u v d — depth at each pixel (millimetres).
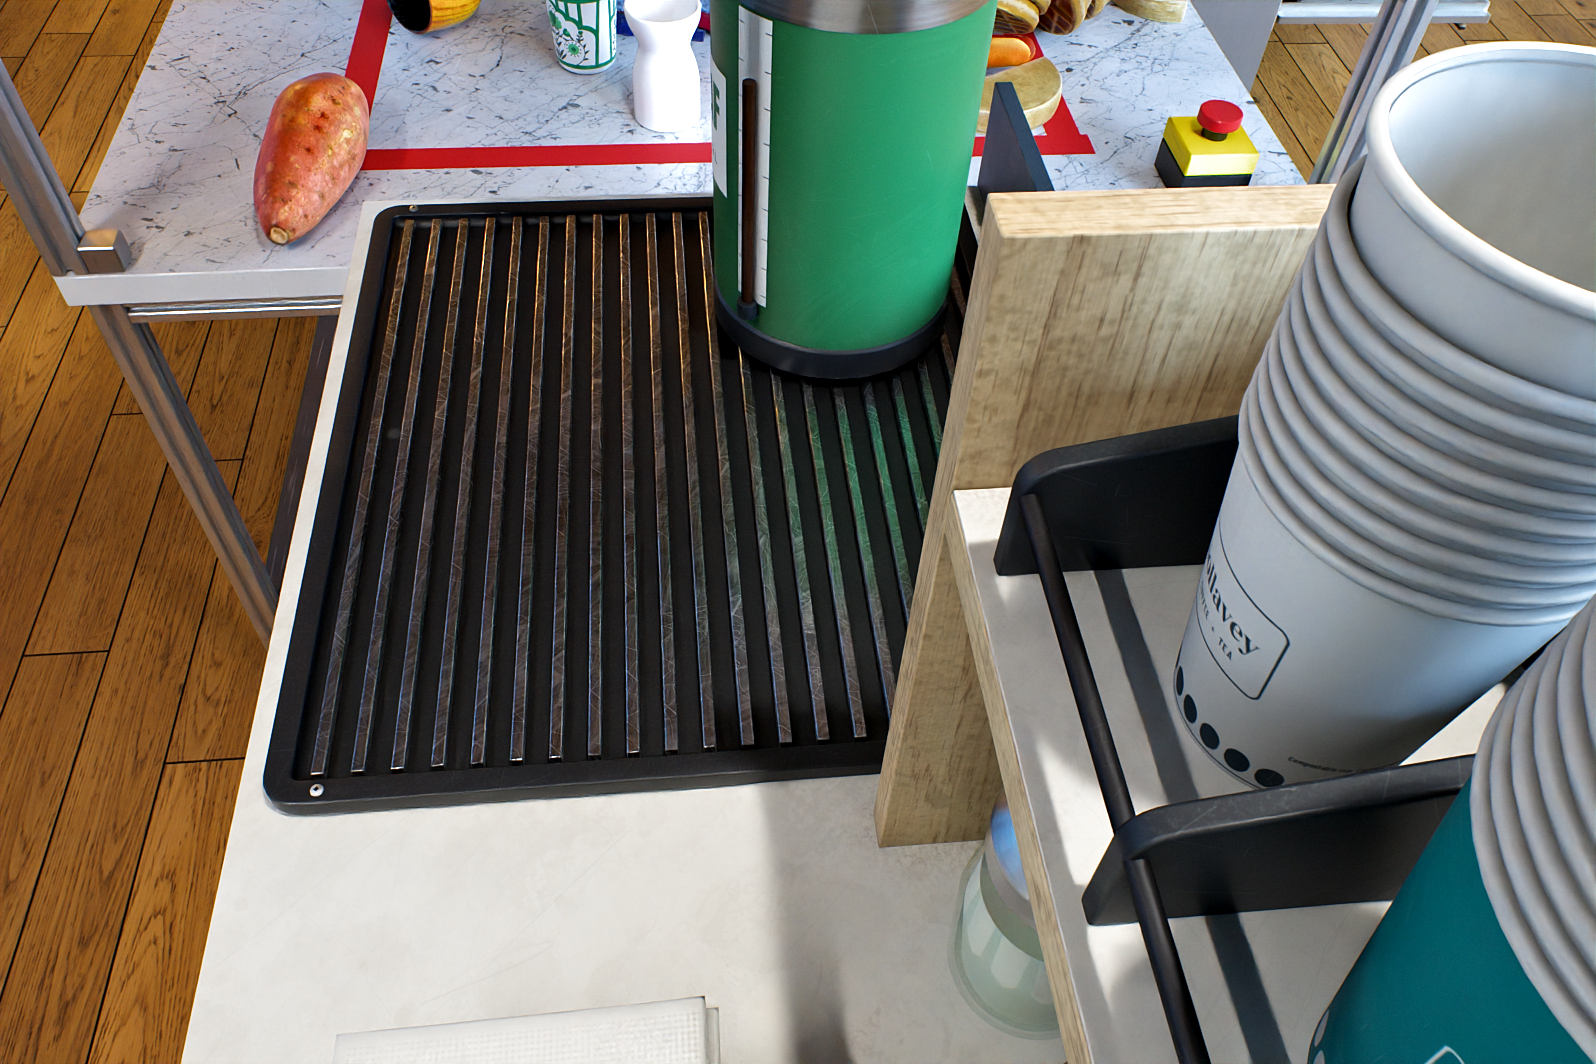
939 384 731
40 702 1623
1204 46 1362
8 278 2170
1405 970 202
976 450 349
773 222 645
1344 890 274
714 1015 422
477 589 620
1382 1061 213
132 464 1899
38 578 1752
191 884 1471
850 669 590
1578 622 166
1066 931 275
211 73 1250
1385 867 266
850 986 505
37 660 1664
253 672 1665
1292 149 2594
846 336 692
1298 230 299
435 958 505
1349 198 216
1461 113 225
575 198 846
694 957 510
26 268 2189
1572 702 157
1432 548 213
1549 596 216
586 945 511
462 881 527
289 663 578
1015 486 317
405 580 622
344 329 751
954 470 355
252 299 1088
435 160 1166
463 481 658
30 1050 1343
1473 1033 181
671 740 561
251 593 1409
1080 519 323
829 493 671
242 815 543
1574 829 152
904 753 480
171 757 1578
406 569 627
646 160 1179
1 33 2696
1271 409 234
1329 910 281
